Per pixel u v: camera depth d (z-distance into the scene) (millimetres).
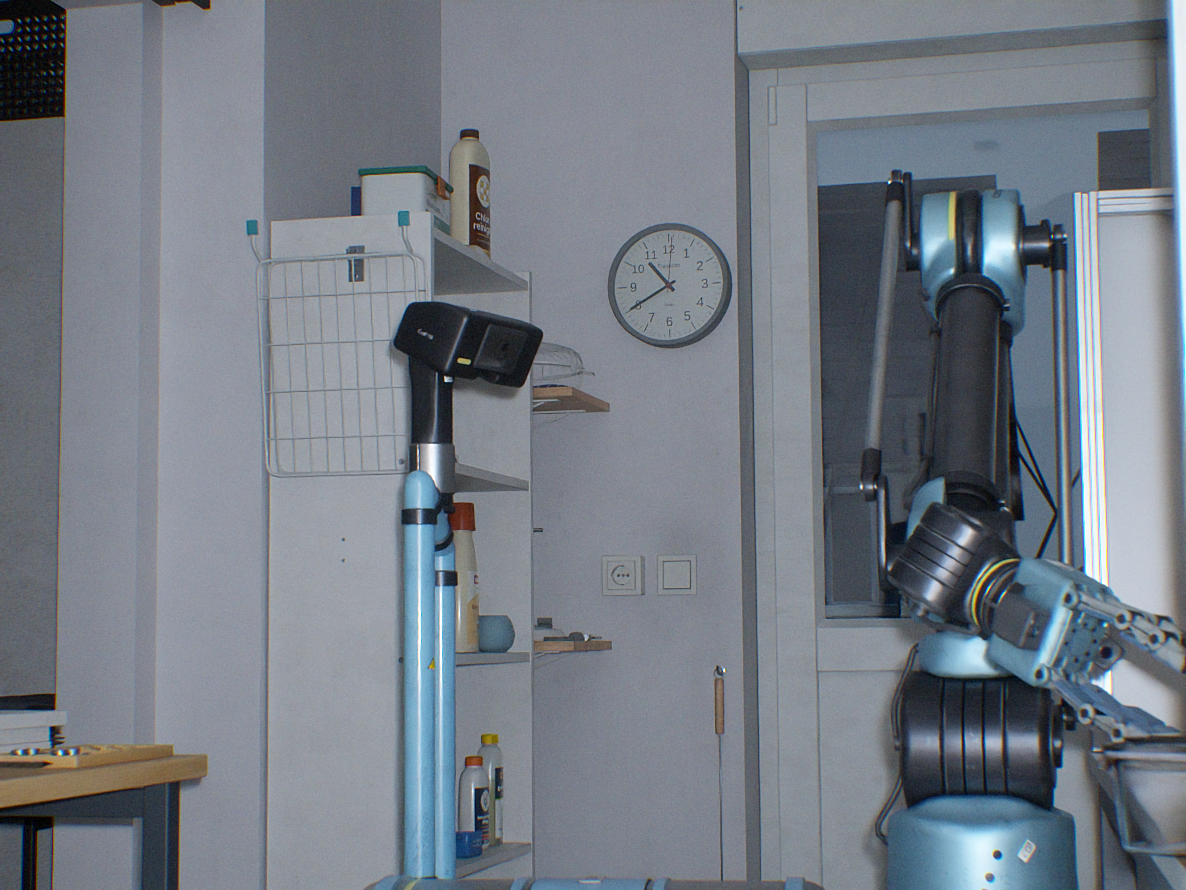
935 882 1901
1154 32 4185
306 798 3413
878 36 4241
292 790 3420
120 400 3455
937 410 1934
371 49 4034
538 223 4360
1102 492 2658
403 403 3432
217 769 3435
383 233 3467
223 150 3531
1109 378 2699
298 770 3420
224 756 3434
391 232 3464
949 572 1674
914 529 1714
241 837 3413
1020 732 1907
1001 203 2075
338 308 3384
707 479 4222
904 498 1865
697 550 4214
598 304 4312
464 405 4019
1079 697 1548
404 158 4199
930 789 1934
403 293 3449
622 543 4254
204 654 3458
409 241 3454
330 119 3813
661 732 4199
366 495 3434
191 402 3505
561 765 4245
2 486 3741
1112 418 2693
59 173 3768
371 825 3381
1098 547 2656
